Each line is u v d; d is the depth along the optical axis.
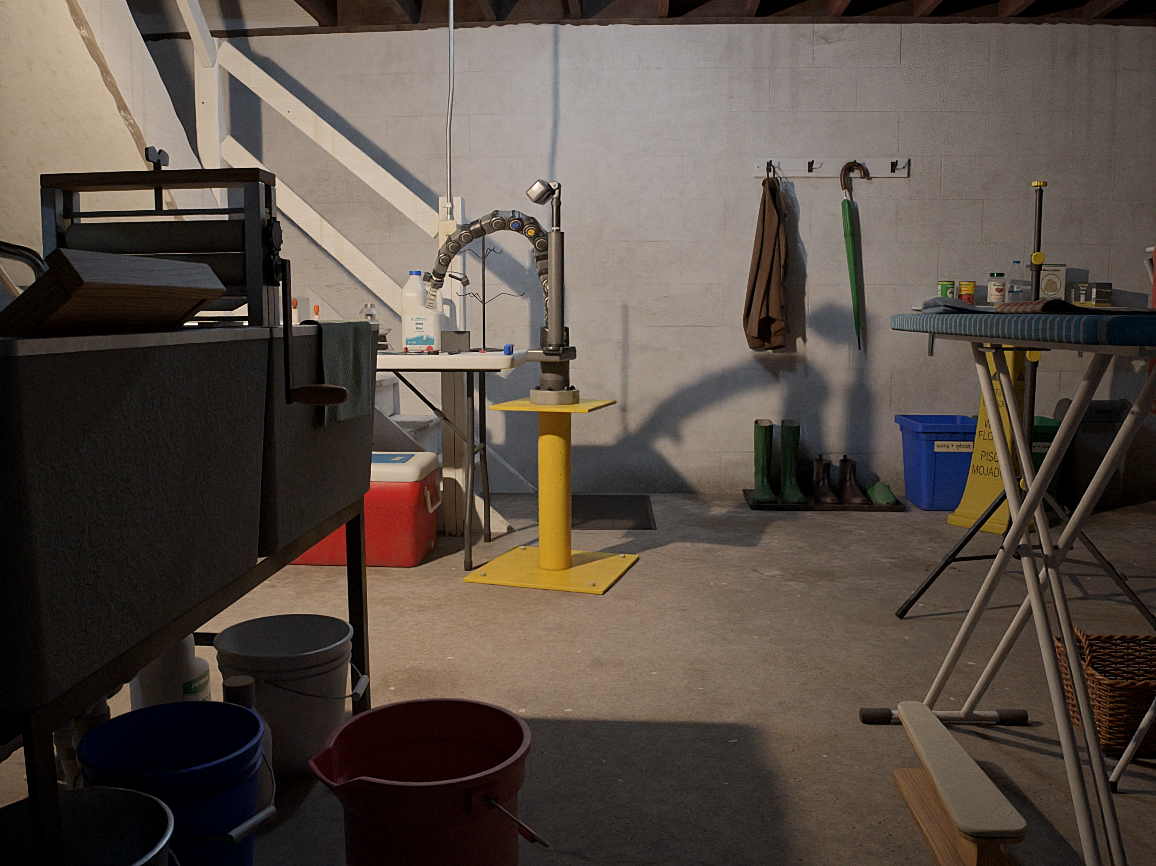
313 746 1.835
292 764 1.821
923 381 4.617
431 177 4.663
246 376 1.345
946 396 4.617
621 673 2.378
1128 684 1.841
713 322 4.653
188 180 1.372
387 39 4.596
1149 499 4.564
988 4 4.491
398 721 1.541
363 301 4.761
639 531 3.934
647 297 4.661
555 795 1.767
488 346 4.745
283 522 1.527
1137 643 2.112
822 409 4.667
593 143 4.590
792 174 4.521
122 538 1.033
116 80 2.966
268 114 4.680
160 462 1.110
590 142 4.590
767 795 1.763
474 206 4.666
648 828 1.651
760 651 2.529
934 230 4.526
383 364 3.202
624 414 4.739
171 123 3.334
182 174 1.372
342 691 1.887
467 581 3.185
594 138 4.586
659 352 4.689
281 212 4.735
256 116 4.685
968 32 4.403
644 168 4.587
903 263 4.555
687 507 4.419
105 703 1.523
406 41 4.591
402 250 4.716
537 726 2.069
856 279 4.527
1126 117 4.397
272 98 3.703
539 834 1.632
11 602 0.867
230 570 1.329
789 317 4.625
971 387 4.603
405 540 3.346
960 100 4.444
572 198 4.628
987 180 4.480
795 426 4.491
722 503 4.511
